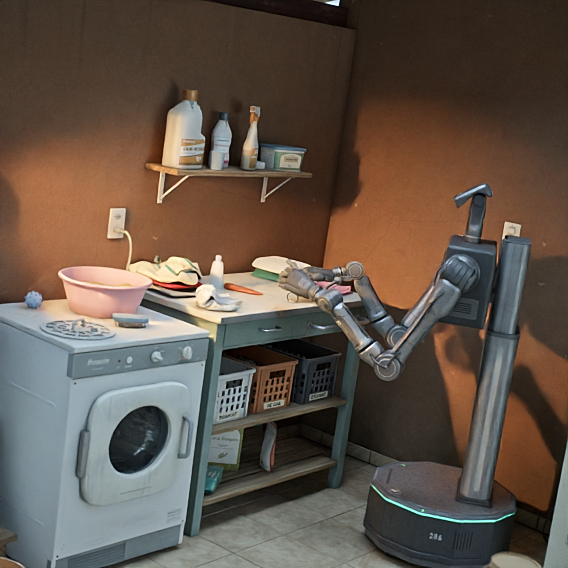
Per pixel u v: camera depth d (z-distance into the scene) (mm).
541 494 4780
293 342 5026
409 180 5114
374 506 4361
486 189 4168
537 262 4727
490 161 4841
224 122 4593
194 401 4019
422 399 5140
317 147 5227
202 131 4620
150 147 4417
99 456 3684
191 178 4632
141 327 3910
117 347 3681
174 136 4336
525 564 2290
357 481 5097
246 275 4944
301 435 5607
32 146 3981
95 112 4165
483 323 4122
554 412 4718
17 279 4062
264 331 4279
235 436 4617
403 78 5102
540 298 4728
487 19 4809
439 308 4004
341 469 4967
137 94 4303
